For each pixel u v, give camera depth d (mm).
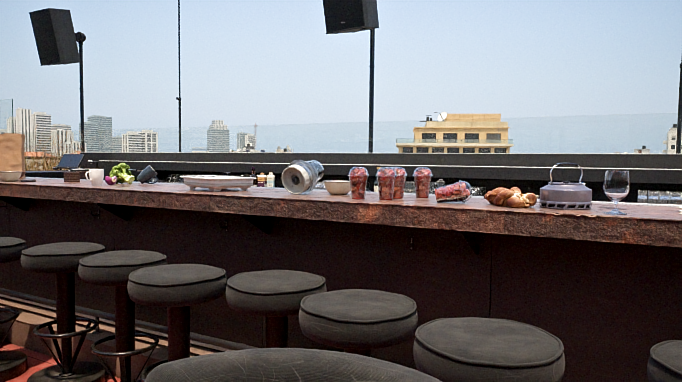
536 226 1874
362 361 743
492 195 2128
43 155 7510
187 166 6119
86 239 3577
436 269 2358
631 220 1727
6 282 4092
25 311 3774
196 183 2877
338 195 2639
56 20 7018
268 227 2786
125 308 2631
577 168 4080
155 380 695
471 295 2285
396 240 2447
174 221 3155
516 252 2183
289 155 5586
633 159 4020
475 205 2120
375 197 2524
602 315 2035
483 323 1598
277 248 2787
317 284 2124
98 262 2496
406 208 2117
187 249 3113
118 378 3079
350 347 1670
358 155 5181
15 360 3143
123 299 2626
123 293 2624
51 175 6372
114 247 3442
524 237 2164
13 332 3610
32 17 7122
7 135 4103
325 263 2645
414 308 1798
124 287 2623
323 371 737
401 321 1711
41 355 3423
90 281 2482
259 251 2848
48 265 2709
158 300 2114
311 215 2342
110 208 3221
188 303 2146
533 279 2155
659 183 4039
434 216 2061
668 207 2132
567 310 2096
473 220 1984
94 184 3256
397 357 2474
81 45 7558
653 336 1954
